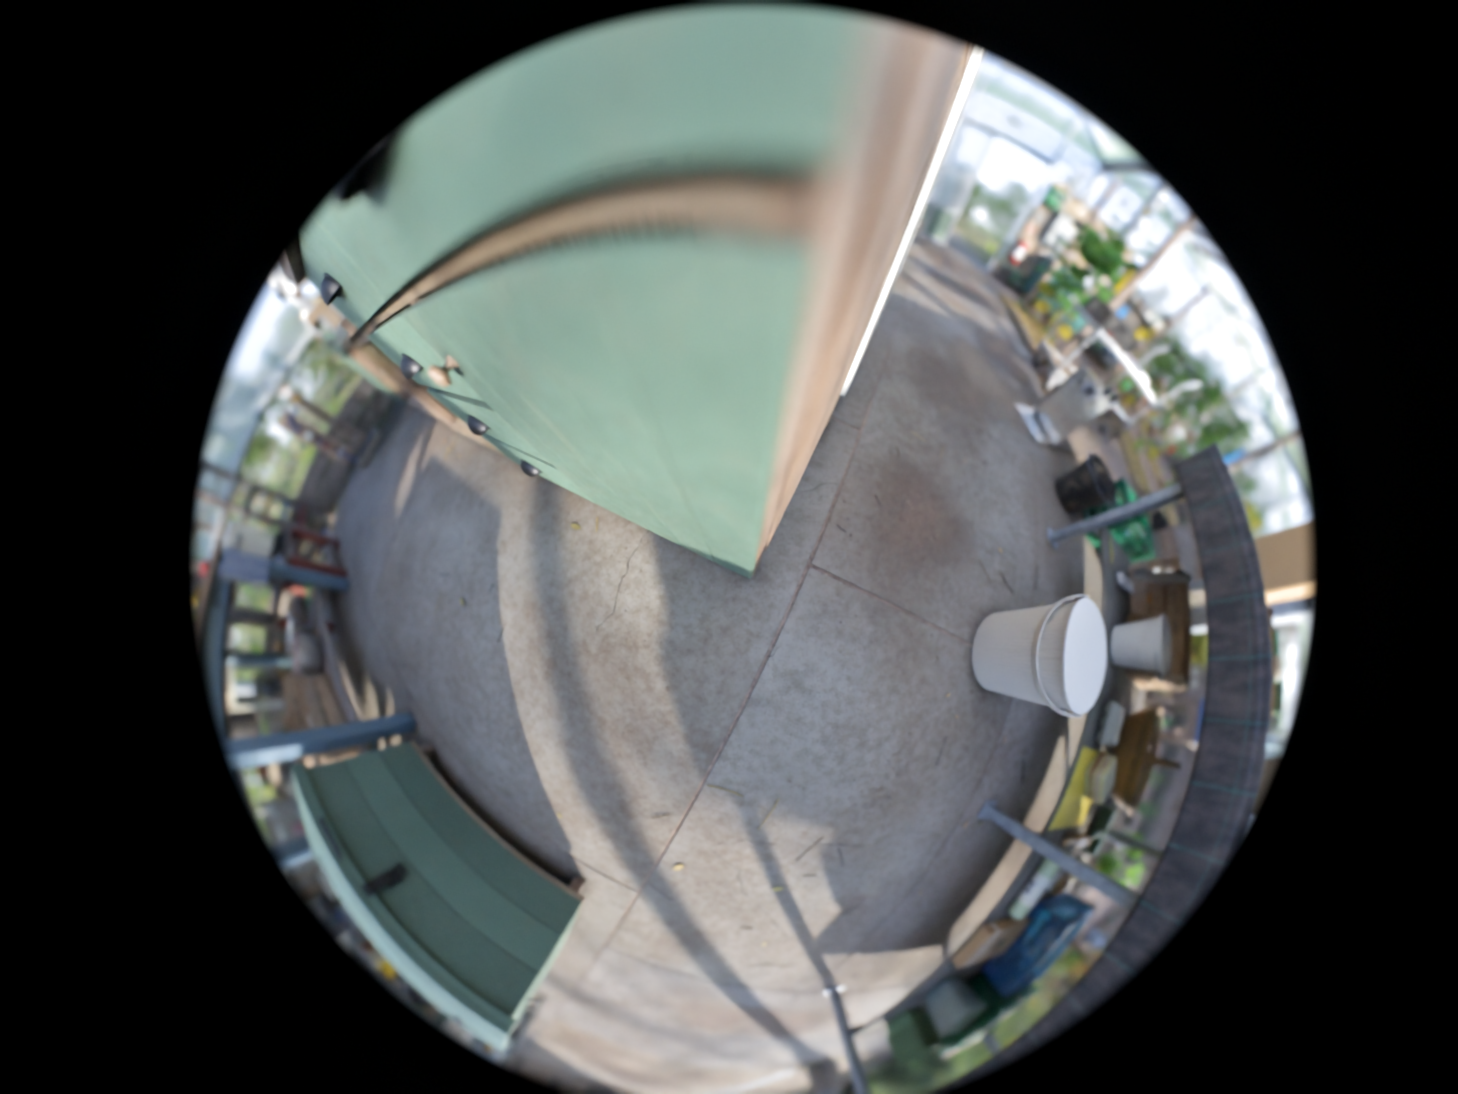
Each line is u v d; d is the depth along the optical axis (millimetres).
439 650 591
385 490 727
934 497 787
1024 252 1305
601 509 732
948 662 667
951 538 756
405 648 570
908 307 1133
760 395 103
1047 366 1228
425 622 607
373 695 481
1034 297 1253
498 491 737
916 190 108
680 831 532
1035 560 764
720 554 482
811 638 675
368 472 756
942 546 748
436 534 688
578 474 398
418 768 365
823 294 76
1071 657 350
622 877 466
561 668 624
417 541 676
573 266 56
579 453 286
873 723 626
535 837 470
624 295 69
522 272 57
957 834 521
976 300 1388
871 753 605
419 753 412
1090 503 693
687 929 415
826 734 618
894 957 342
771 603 691
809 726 622
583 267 57
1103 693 403
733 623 676
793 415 151
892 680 654
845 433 825
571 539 708
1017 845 473
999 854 473
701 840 527
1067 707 339
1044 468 886
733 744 605
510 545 695
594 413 174
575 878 429
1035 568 755
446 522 702
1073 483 746
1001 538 771
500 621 639
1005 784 560
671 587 690
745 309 66
